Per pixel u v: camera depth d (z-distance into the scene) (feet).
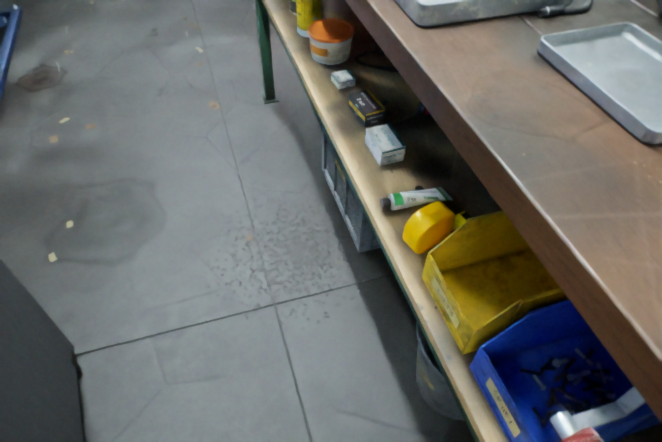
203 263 4.760
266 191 5.438
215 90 6.770
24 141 5.996
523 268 2.716
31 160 5.761
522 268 2.716
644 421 1.917
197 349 4.148
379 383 3.958
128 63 7.230
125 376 3.983
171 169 5.671
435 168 3.289
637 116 1.497
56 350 3.533
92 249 4.868
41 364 3.164
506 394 2.030
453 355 2.376
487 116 1.513
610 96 1.491
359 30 4.584
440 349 2.397
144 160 5.774
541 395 2.232
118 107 6.486
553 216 1.231
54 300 4.466
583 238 1.183
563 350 2.384
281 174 5.627
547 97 1.585
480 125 1.482
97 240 4.946
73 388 3.631
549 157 1.384
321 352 4.138
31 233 5.003
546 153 1.396
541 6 1.972
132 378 3.972
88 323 4.309
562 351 2.380
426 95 1.725
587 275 1.129
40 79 6.918
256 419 3.759
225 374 4.001
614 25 1.806
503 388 2.047
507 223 2.525
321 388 3.927
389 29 1.911
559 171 1.345
